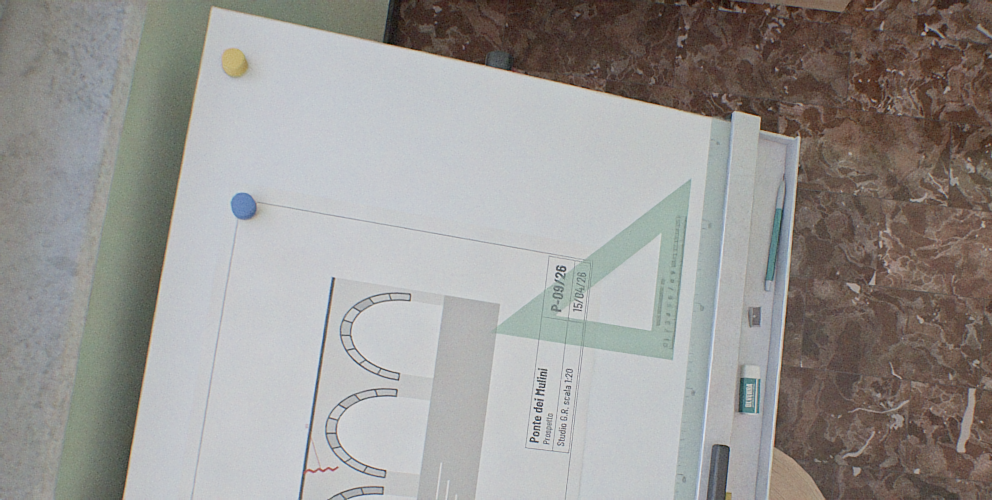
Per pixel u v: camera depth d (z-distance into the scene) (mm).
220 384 876
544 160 988
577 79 1957
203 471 865
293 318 901
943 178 1926
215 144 896
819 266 1902
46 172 787
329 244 917
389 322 926
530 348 963
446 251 949
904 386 1868
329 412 901
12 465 753
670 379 1003
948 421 1859
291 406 892
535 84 993
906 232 1911
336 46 938
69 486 852
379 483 908
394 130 946
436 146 957
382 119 944
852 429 1857
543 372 964
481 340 950
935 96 1950
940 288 1895
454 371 939
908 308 1890
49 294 772
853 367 1874
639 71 1959
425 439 924
